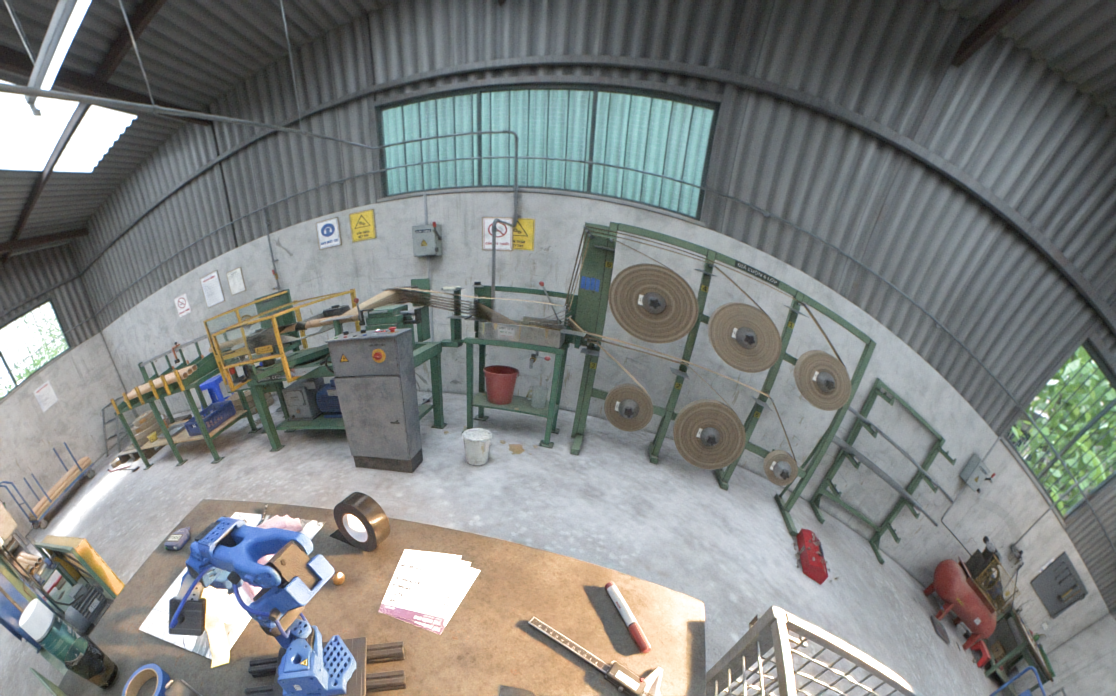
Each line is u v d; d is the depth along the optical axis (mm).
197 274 1675
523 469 2179
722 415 1674
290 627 435
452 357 2542
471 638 542
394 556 625
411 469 2148
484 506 1986
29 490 2431
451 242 1548
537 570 604
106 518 2356
